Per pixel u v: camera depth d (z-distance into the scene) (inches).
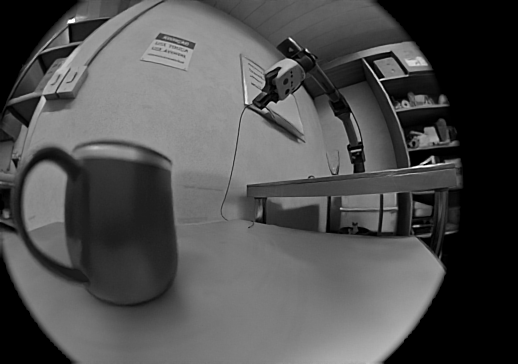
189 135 16.44
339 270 3.14
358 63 23.47
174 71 15.04
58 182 6.50
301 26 25.91
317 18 17.30
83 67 5.39
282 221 27.22
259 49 31.92
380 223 20.81
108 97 9.89
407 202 16.19
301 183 10.60
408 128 16.69
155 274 2.26
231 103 21.09
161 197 2.88
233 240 8.24
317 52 38.84
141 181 2.38
